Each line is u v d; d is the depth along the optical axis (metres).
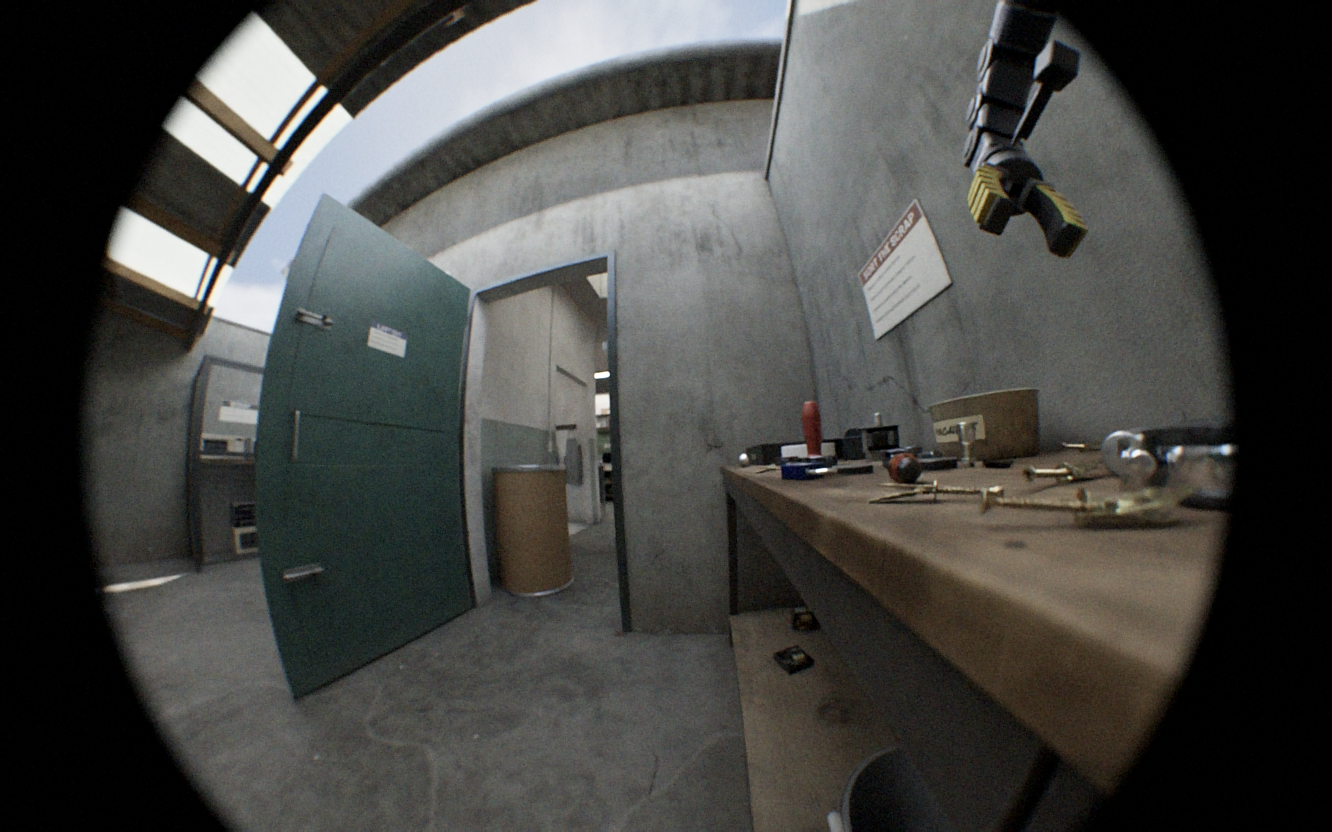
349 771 0.330
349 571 0.827
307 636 0.583
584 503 4.390
